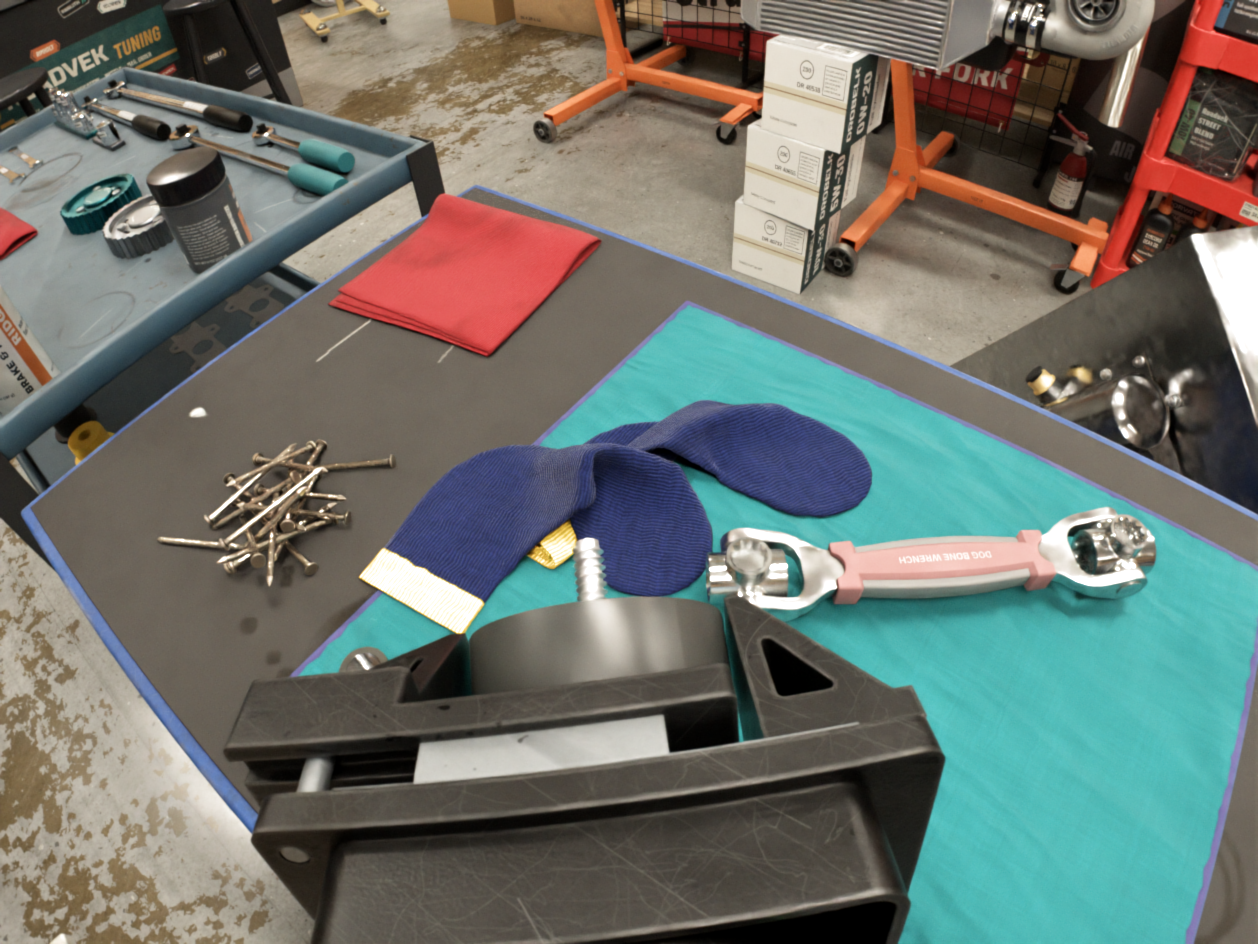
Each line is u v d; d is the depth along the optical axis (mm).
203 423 500
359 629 388
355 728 115
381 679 124
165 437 493
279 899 1045
